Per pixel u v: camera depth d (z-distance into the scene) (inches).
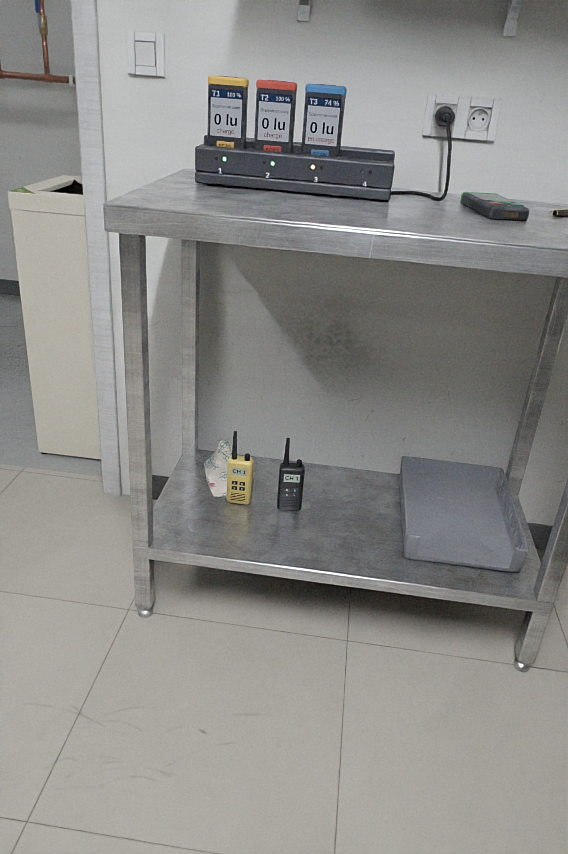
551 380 64.33
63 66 116.66
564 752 50.42
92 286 65.13
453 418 67.34
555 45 52.09
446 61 53.44
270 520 60.54
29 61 116.95
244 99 49.89
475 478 67.71
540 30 51.76
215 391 69.17
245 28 54.08
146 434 51.21
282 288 63.41
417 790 46.83
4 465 80.04
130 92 57.26
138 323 46.85
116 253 63.81
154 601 61.51
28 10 113.38
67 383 77.80
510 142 55.51
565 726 52.52
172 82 56.52
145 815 43.88
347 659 57.00
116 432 72.23
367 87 54.94
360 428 69.10
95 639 56.95
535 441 67.40
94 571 64.54
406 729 51.21
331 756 48.70
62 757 47.10
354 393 67.40
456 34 52.54
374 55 53.85
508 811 45.94
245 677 54.52
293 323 64.85
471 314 62.37
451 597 54.30
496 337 63.08
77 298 72.89
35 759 46.82
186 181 52.74
